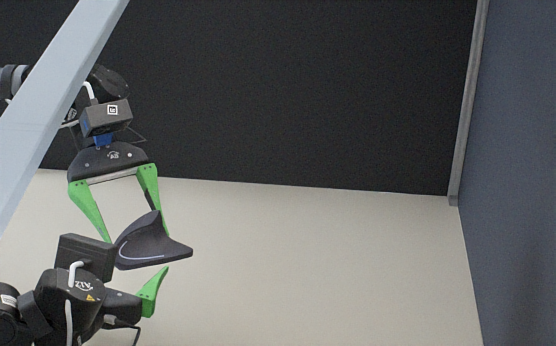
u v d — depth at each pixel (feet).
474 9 5.924
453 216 6.475
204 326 5.372
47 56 2.228
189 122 6.501
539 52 4.458
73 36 2.337
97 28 2.387
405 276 5.862
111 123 4.281
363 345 5.287
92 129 4.259
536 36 4.533
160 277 4.050
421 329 5.425
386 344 5.301
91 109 4.257
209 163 6.669
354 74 6.229
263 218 6.355
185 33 6.144
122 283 5.677
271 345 5.257
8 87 4.498
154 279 4.008
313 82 6.279
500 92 5.344
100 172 4.430
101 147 4.482
